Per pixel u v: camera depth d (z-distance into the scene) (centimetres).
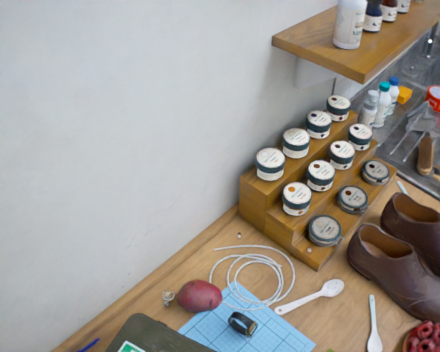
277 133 90.3
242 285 78.8
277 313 72.7
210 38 57.5
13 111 39.7
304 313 73.4
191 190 75.5
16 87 38.5
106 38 44.1
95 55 44.3
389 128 113.7
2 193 43.6
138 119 55.4
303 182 87.0
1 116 38.8
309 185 84.9
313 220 82.5
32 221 49.5
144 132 57.7
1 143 40.4
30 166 45.1
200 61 58.6
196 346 61.7
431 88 121.2
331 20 73.5
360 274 78.7
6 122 39.6
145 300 76.9
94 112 48.7
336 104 91.7
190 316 74.2
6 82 37.2
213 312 74.3
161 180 66.8
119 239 66.3
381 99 106.5
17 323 56.3
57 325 64.8
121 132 54.2
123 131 54.4
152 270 80.0
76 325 69.3
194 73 59.1
